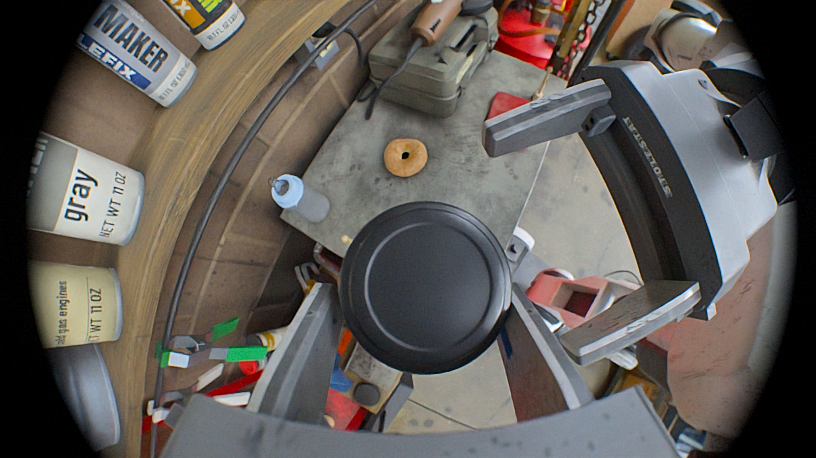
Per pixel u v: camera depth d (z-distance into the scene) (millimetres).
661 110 54
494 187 468
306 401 53
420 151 470
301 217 504
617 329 64
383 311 74
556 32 600
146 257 110
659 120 54
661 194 66
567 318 523
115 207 96
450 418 1233
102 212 86
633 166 83
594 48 357
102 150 134
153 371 281
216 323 451
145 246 112
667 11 134
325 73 439
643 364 235
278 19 137
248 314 567
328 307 80
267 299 629
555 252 1335
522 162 471
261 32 137
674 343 165
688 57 112
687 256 58
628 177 85
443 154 493
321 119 510
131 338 102
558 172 1419
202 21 112
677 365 142
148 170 127
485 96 509
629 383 944
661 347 199
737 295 102
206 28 120
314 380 60
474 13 377
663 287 68
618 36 1220
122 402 93
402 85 436
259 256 530
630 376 969
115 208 96
